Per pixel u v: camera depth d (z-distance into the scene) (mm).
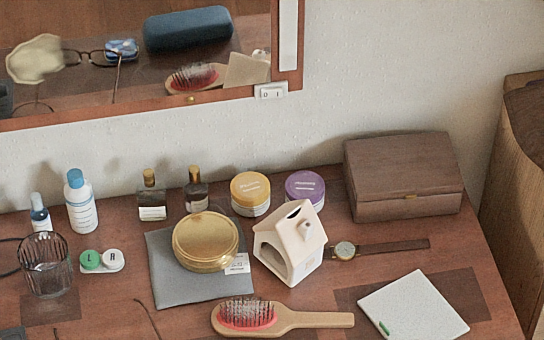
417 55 1711
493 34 1710
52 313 1661
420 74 1744
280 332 1628
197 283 1693
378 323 1641
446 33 1688
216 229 1720
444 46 1708
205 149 1775
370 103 1771
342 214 1786
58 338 1601
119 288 1691
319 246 1659
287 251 1624
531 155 1680
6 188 1751
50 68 1550
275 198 1808
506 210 1886
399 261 1725
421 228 1767
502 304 1671
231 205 1798
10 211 1793
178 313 1662
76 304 1672
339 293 1685
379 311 1654
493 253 1989
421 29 1672
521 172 1787
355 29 1646
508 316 1657
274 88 1656
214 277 1701
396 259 1727
